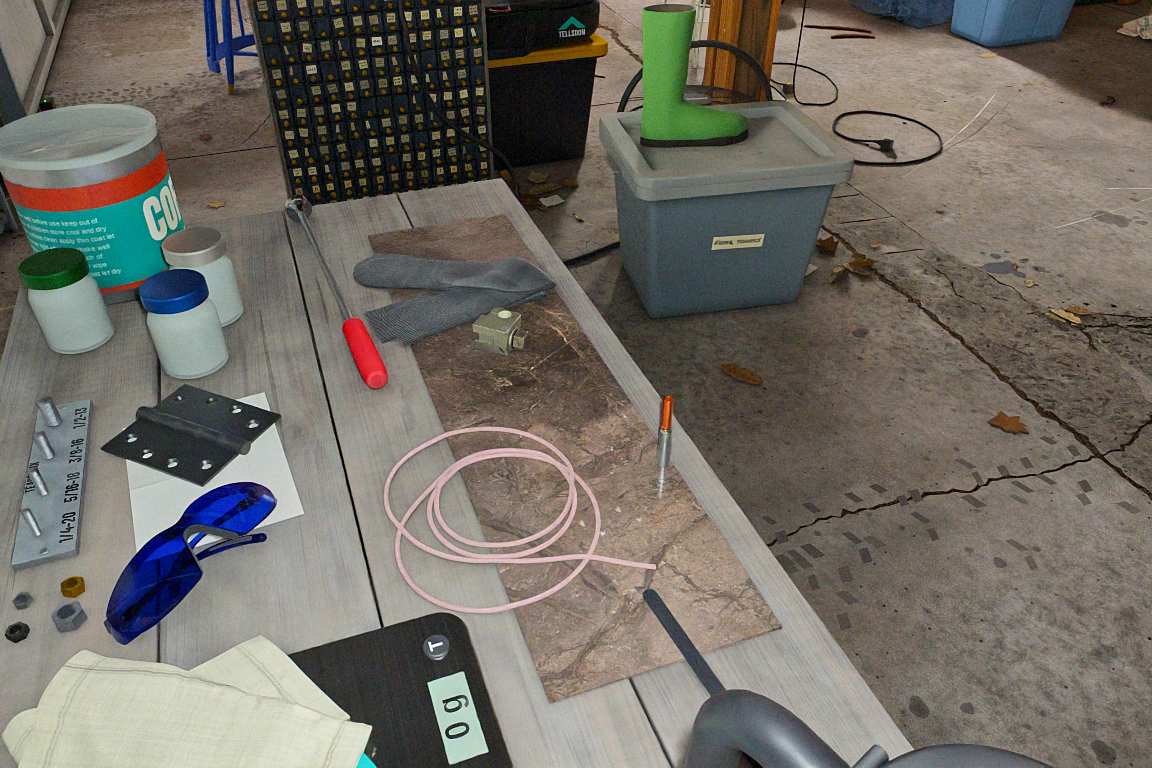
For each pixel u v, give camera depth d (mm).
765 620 635
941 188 3089
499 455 770
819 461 1963
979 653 1565
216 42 3884
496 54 2849
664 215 2195
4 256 2674
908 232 2830
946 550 1757
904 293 2539
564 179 3132
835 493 1883
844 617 1625
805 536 1784
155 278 839
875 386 2182
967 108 3713
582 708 582
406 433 801
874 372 2228
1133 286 2568
